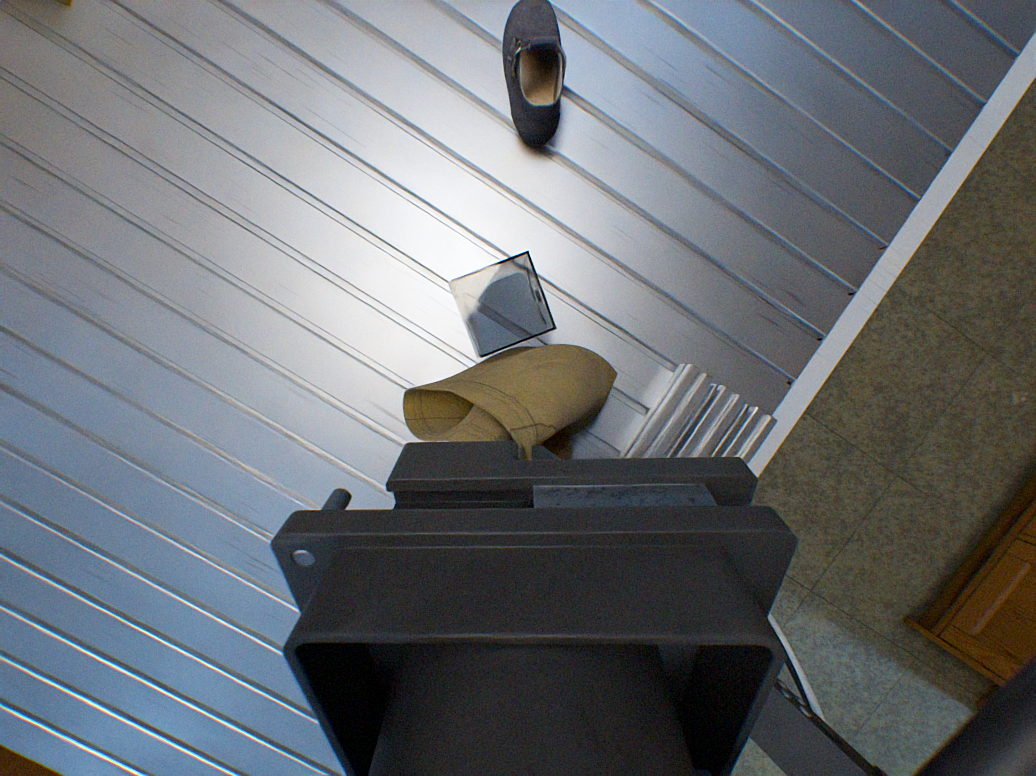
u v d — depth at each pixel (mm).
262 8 396
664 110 415
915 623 1229
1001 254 1139
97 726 477
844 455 1194
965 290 1148
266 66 402
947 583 1246
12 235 414
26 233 414
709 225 429
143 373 433
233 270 423
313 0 396
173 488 447
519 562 75
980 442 1200
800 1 407
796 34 411
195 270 422
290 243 421
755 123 419
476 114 412
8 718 473
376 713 100
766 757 1302
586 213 425
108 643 466
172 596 461
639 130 417
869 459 1197
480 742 53
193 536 454
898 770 1319
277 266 424
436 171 417
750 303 440
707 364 446
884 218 433
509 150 416
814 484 1202
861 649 1266
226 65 401
